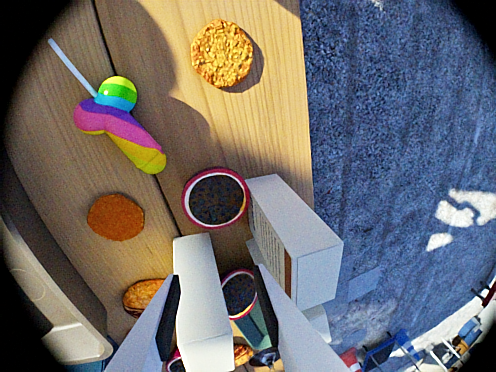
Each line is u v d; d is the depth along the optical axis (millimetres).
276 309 65
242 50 192
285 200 211
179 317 171
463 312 4423
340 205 1552
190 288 197
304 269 157
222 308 181
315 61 1078
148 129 202
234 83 204
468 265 3050
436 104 1455
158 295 72
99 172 203
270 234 189
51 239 202
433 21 1171
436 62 1299
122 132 171
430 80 1349
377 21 1080
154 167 192
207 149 227
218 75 196
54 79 160
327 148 1322
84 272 240
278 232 172
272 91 223
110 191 213
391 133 1428
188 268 217
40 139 174
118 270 253
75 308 193
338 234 1701
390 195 1686
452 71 1375
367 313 2457
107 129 169
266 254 218
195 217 220
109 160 201
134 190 221
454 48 1302
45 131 173
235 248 294
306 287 167
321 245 157
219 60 191
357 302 2250
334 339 2484
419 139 1552
